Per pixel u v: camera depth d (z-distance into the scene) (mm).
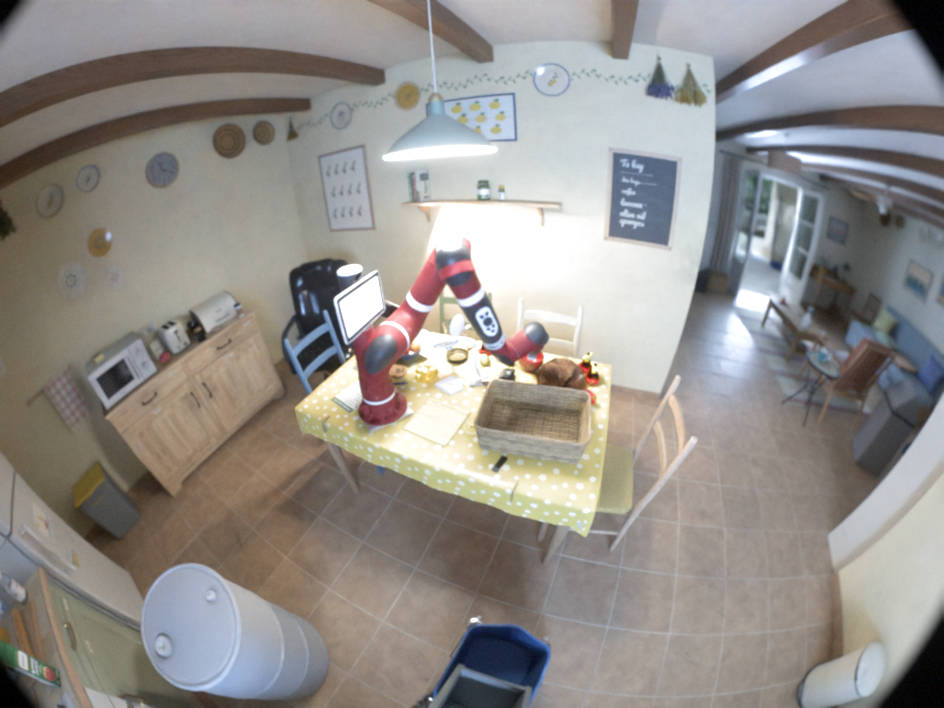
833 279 2720
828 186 2311
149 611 439
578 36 1120
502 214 2014
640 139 1383
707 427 1875
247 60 867
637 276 1830
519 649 874
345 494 1730
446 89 1661
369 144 2092
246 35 719
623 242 1751
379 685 798
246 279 2407
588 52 1203
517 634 816
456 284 877
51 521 466
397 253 2536
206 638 448
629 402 2229
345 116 2009
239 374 2106
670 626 860
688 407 2083
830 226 2600
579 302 2109
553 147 1637
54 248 791
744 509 1251
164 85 768
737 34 538
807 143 1440
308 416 1290
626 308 1974
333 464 1930
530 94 1498
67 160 674
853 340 2165
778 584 764
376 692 766
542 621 1046
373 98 1861
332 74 1365
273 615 735
